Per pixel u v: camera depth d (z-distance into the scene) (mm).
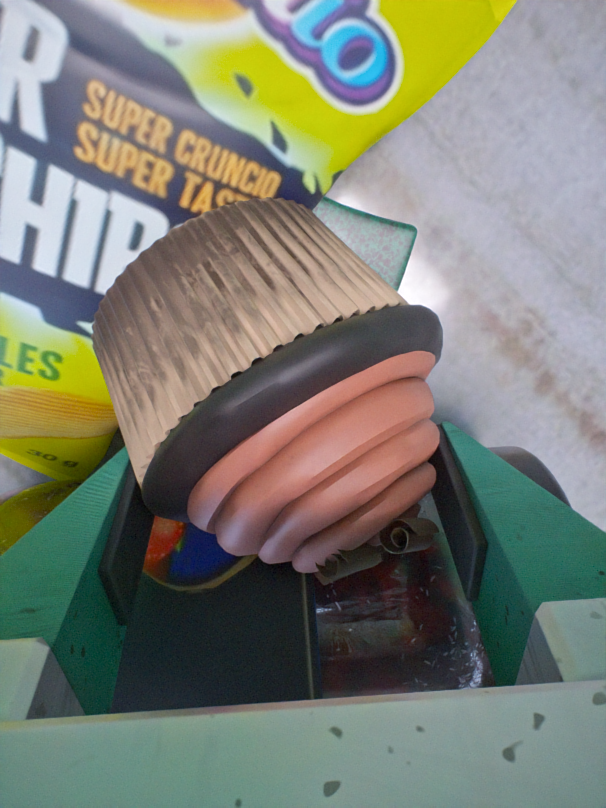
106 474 108
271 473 89
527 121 168
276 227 98
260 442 86
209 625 118
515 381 187
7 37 86
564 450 193
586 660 64
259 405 82
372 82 98
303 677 116
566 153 171
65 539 92
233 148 99
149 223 104
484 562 94
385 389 93
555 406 189
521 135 169
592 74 165
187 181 100
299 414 86
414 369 99
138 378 95
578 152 170
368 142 107
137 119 93
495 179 172
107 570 91
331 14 90
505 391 188
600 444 193
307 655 116
